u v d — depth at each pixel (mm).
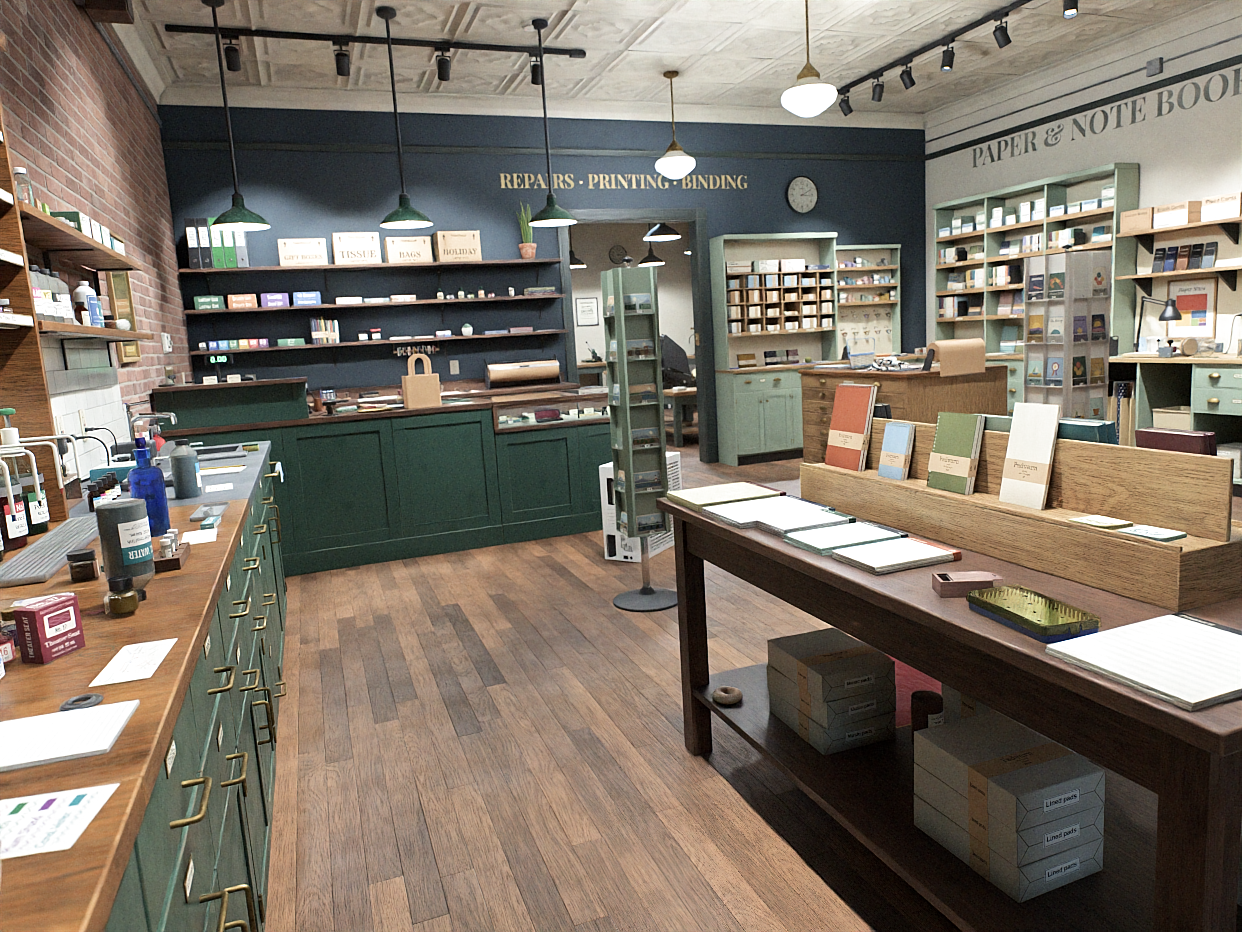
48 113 3193
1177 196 6183
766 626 3628
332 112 6546
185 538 1886
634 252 13506
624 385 3814
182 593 1447
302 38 5276
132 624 1292
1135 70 6358
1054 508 1672
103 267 3447
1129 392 6207
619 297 3755
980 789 1579
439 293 6815
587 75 6468
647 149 7496
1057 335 4694
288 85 6288
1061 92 6998
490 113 6955
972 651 1402
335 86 6392
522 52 5770
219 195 6336
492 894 1981
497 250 7128
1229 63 5727
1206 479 1386
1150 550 1376
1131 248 6484
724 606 3920
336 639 3797
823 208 8208
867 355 6242
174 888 967
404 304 6715
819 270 7951
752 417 7777
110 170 4228
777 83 7030
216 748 1388
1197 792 1042
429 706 3032
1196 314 6105
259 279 6502
